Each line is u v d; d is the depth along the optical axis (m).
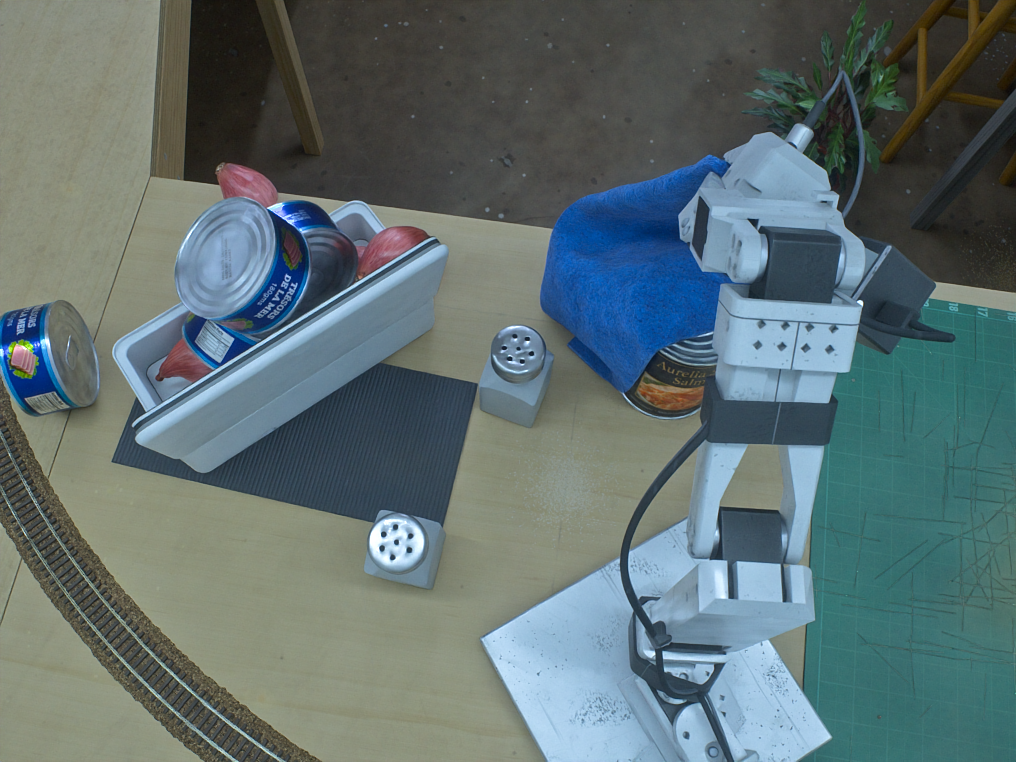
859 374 0.705
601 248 0.643
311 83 2.098
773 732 0.599
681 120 2.065
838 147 1.562
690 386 0.624
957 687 0.620
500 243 0.749
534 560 0.654
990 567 0.650
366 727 0.612
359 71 2.111
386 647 0.631
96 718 0.613
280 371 0.563
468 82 2.101
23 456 0.676
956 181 1.783
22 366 0.622
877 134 2.055
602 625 0.624
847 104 1.669
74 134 0.788
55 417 0.692
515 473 0.678
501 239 0.751
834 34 2.161
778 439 0.375
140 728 0.611
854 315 0.349
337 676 0.624
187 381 0.685
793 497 0.392
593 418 0.694
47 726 0.611
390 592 0.645
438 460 0.678
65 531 0.655
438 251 0.554
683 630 0.433
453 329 0.721
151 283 0.735
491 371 0.633
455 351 0.714
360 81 2.101
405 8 2.182
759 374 0.365
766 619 0.385
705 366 0.588
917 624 0.635
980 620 0.637
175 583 0.647
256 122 2.057
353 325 0.575
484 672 0.626
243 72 2.109
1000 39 2.161
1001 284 1.916
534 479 0.676
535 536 0.661
